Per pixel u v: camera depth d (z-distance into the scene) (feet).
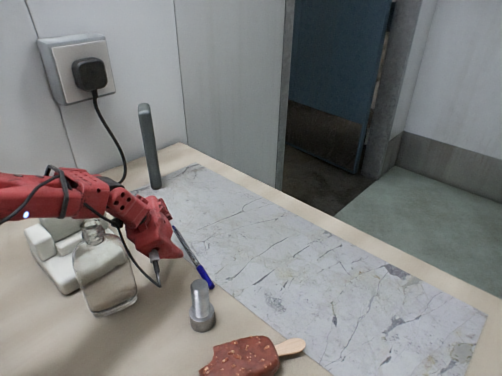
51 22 1.856
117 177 2.313
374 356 1.291
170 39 2.416
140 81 2.367
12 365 1.259
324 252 1.743
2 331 1.367
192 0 2.428
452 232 5.648
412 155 7.089
